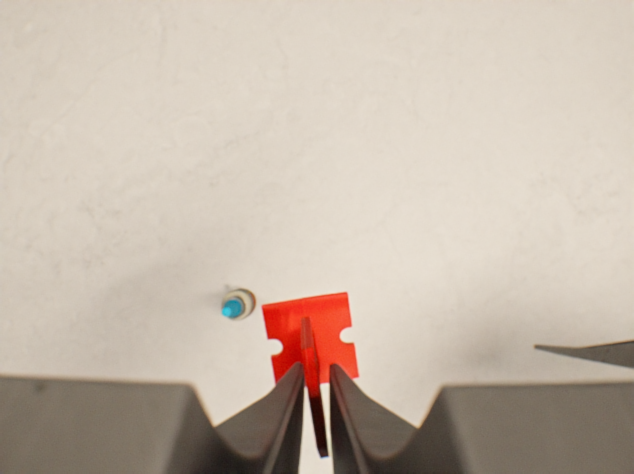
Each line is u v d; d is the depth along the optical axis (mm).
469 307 441
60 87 444
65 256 438
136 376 435
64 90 444
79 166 441
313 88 446
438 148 446
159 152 443
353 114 446
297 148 444
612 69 451
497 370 440
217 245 440
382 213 443
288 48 447
